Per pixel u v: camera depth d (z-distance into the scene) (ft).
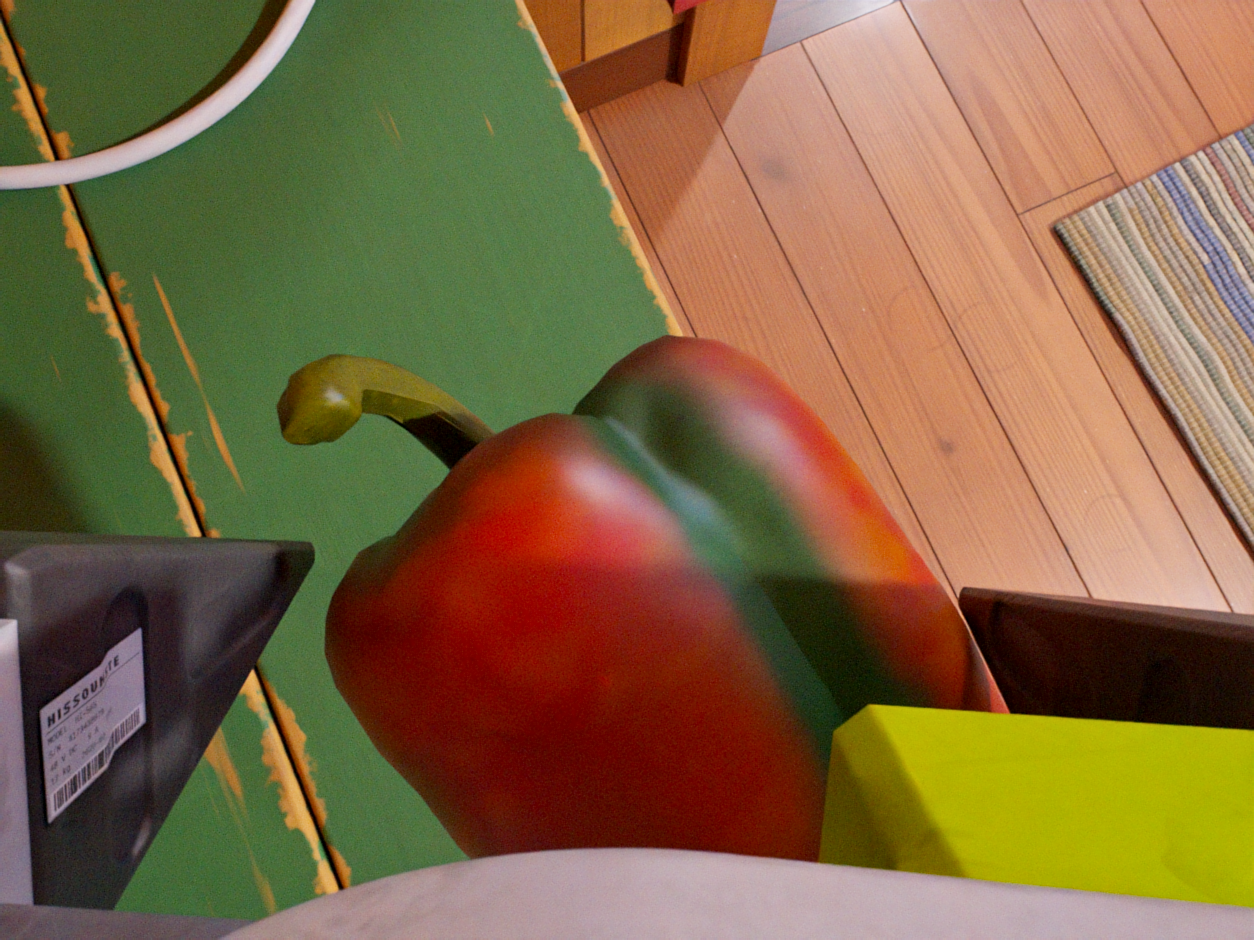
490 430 0.422
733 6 3.255
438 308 0.899
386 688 0.331
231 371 0.885
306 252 0.905
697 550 0.333
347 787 0.829
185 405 0.879
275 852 0.818
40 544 0.218
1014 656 0.346
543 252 0.910
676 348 0.404
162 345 0.888
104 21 0.938
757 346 3.485
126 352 0.889
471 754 0.319
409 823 0.825
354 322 0.895
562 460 0.335
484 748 0.315
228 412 0.879
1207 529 3.413
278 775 0.828
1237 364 3.486
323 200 0.914
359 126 0.927
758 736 0.315
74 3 0.941
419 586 0.325
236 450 0.874
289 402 0.328
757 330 3.495
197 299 0.895
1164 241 3.564
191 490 0.868
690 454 0.361
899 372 3.482
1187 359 3.477
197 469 0.870
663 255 3.533
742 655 0.321
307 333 0.892
